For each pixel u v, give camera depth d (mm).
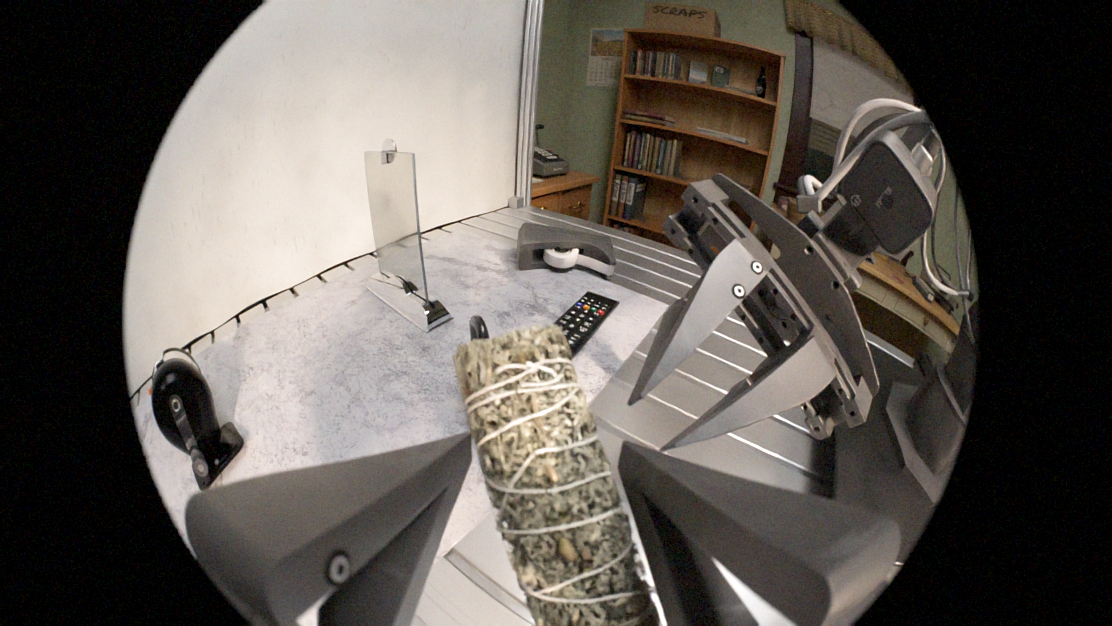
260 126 293
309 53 293
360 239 546
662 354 108
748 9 1065
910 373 289
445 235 646
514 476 75
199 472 129
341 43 328
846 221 118
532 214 798
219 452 176
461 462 82
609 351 377
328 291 444
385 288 425
